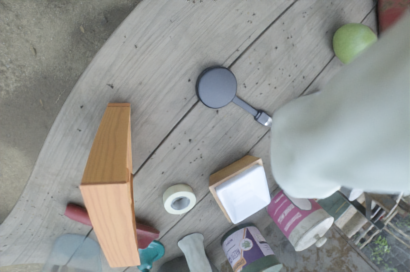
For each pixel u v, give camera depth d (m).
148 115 0.241
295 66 0.289
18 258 0.258
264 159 0.364
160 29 0.197
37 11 0.600
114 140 0.142
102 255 0.333
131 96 0.221
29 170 0.882
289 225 0.361
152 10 0.184
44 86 0.747
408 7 0.251
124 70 0.204
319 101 0.062
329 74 0.327
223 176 0.303
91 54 0.789
